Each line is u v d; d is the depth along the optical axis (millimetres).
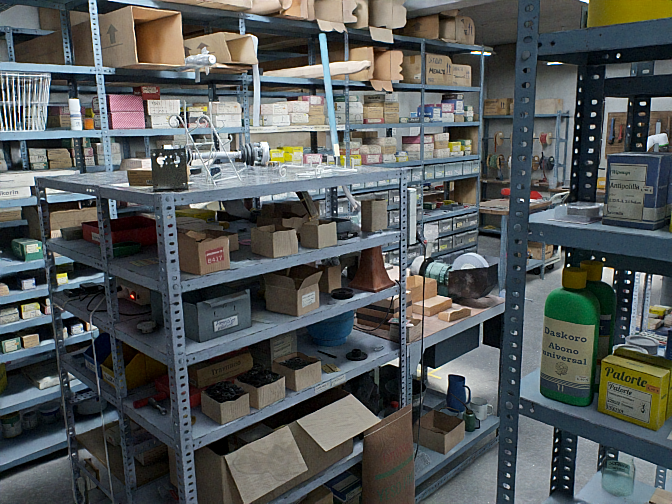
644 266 1192
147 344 1787
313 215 2419
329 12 4178
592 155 1224
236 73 3596
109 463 2277
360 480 2585
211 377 2026
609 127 7763
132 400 2020
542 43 969
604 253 1245
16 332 3172
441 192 7544
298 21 3944
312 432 2051
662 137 7038
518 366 1096
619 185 963
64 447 3196
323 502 2376
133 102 3215
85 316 2119
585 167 1238
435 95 8061
